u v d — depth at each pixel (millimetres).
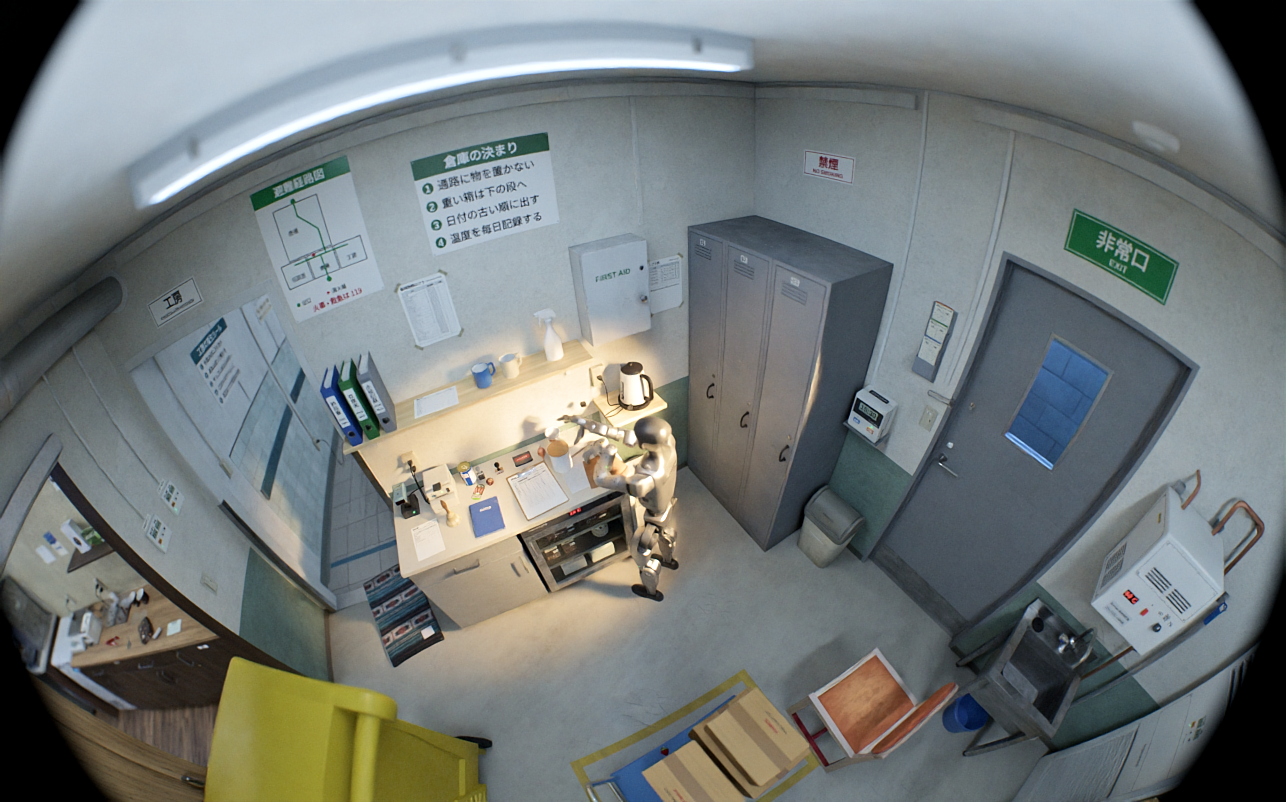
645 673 1832
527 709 1666
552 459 1945
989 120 833
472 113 1218
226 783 339
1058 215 770
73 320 422
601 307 1808
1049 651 915
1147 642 400
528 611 2158
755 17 523
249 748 469
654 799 1169
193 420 1322
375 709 706
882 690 1233
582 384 2169
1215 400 341
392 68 447
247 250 1021
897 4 325
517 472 2021
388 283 1413
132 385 852
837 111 1387
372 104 840
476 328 1713
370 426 1513
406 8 304
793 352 1610
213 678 1106
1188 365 437
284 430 2405
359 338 1449
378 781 670
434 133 1212
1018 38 266
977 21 278
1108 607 589
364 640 1904
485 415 1960
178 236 808
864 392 1767
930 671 1532
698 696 1702
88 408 576
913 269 1401
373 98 477
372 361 1490
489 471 2038
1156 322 534
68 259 298
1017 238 944
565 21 523
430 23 384
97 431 612
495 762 1406
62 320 368
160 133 234
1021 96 583
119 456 720
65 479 396
